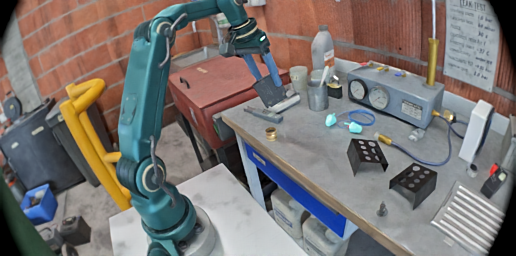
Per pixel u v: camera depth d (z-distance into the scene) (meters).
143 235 0.481
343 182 0.493
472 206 0.305
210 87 1.086
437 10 0.538
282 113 0.803
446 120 0.513
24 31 1.419
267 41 0.522
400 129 0.602
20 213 0.805
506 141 0.354
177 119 2.769
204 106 0.925
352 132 0.640
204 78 1.224
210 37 2.314
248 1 1.383
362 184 0.474
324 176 0.522
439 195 0.379
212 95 0.996
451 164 0.435
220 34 2.059
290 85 0.995
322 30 0.849
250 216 0.498
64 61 1.860
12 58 1.410
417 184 0.380
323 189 0.491
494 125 0.460
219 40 1.935
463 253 0.249
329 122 0.667
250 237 0.450
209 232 0.426
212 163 1.754
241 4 0.469
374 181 0.472
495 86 0.441
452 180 0.396
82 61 1.988
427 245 0.301
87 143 1.025
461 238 0.267
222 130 0.957
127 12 2.076
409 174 0.457
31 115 1.549
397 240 0.335
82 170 1.845
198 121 1.062
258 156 0.841
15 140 1.483
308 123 0.722
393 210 0.393
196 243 0.403
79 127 0.975
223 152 1.070
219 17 1.635
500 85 0.420
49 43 1.675
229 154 1.814
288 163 0.587
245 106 0.898
